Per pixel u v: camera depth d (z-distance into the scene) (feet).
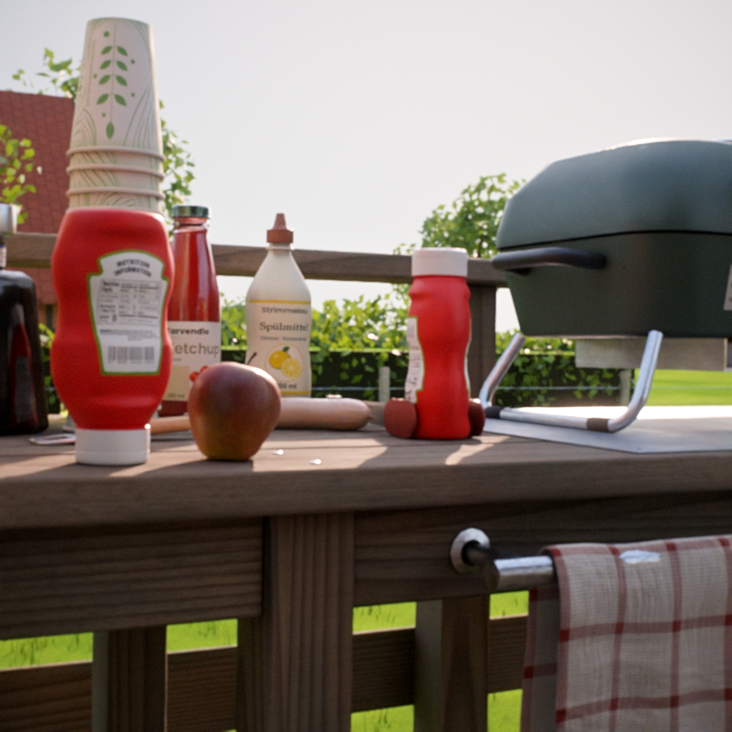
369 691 4.652
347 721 2.431
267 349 3.797
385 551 2.491
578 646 2.345
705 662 2.524
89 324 2.226
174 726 4.287
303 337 3.854
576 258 3.370
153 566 2.261
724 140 3.706
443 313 2.968
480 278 4.495
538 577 2.337
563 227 3.551
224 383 2.352
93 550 2.207
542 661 2.463
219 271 4.035
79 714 4.126
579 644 2.345
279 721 2.361
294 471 2.262
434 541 2.545
